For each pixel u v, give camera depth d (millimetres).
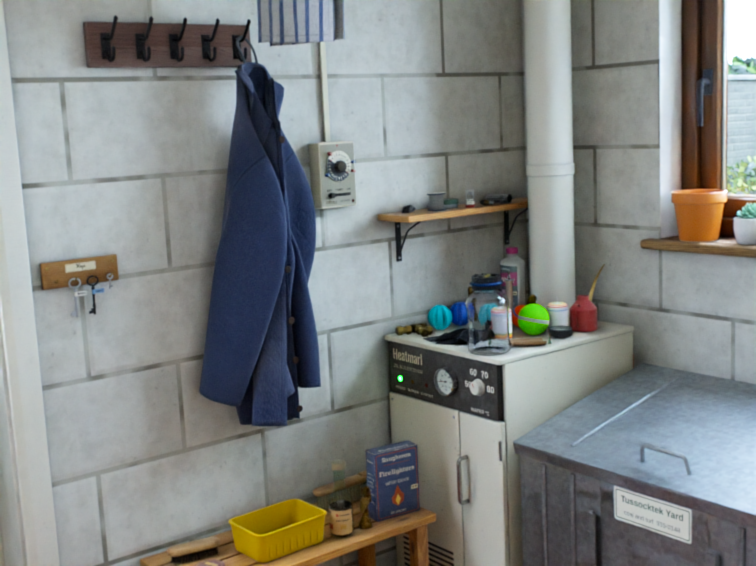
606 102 2860
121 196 2332
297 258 2485
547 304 2867
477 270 3054
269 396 2430
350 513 2498
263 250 2380
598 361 2725
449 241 2973
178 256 2435
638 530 2229
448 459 2697
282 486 2686
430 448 2751
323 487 2668
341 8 2152
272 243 2377
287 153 2500
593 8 2852
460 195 2983
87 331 2312
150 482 2445
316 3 2176
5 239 2161
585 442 2398
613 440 2379
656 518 2185
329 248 2708
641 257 2836
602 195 2915
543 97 2778
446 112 2919
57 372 2277
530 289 2919
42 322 2245
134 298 2375
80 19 2234
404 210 2774
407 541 2890
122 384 2377
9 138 2147
